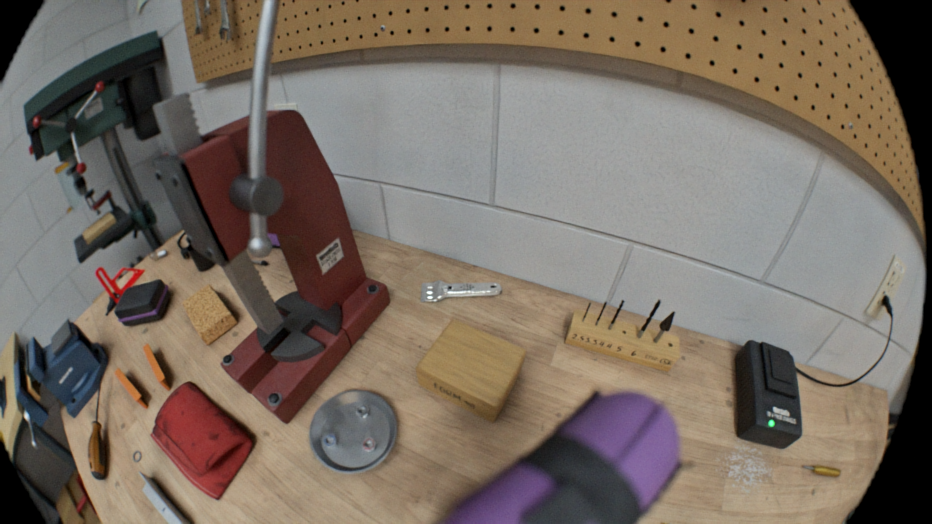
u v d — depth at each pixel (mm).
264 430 317
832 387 254
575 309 409
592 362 381
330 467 276
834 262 224
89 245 561
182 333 425
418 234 566
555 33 263
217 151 206
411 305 473
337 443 308
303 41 392
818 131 176
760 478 211
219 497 241
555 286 490
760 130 225
